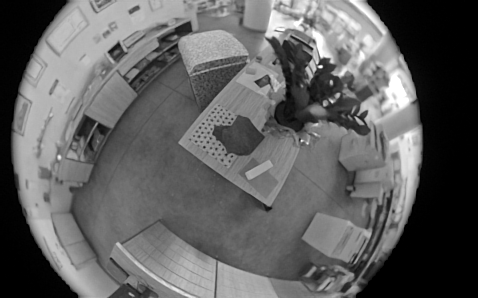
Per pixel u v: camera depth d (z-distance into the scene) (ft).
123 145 5.558
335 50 9.705
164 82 6.589
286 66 1.111
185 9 5.827
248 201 4.714
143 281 1.242
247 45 7.585
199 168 5.160
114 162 5.304
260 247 4.020
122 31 3.230
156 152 5.399
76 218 3.863
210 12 11.278
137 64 5.106
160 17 4.389
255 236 4.223
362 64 3.926
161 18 4.519
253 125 2.227
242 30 8.589
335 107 0.714
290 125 1.733
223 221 4.508
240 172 2.050
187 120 5.780
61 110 2.331
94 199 4.617
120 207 4.610
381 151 1.673
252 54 7.185
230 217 4.550
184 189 4.928
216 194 4.846
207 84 3.588
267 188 1.953
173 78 6.638
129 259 1.477
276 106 1.772
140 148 5.477
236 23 9.295
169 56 6.701
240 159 2.119
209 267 2.969
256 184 1.983
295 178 4.860
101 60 3.448
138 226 4.365
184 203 4.759
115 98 4.673
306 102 0.788
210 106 2.419
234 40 3.082
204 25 9.183
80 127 4.227
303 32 2.872
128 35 3.801
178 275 1.936
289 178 4.881
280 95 1.784
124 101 5.377
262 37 8.177
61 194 2.920
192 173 5.109
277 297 1.423
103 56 3.392
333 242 1.899
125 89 4.963
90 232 3.745
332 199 4.311
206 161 2.128
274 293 1.735
